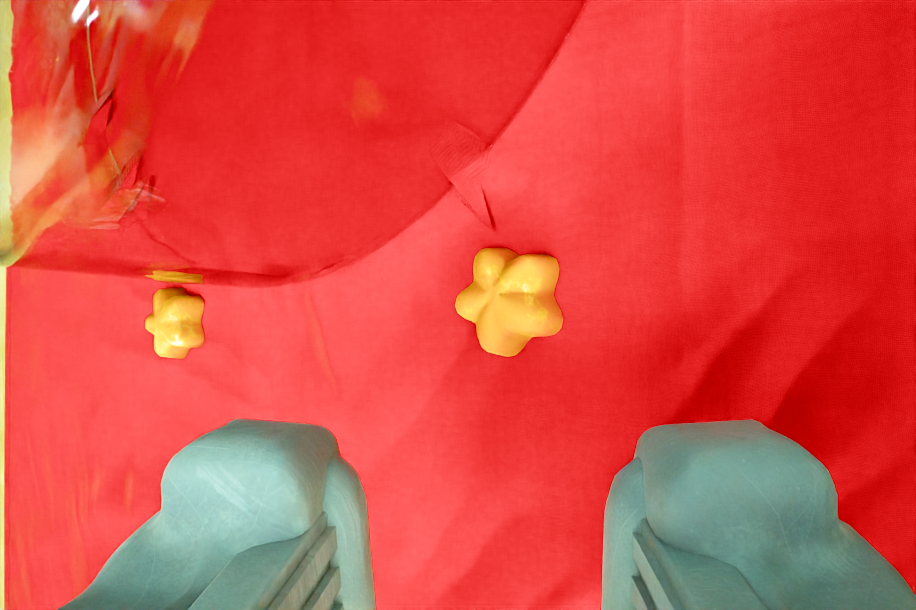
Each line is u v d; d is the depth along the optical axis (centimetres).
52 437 40.2
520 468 20.5
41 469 41.1
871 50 14.8
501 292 19.3
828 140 15.4
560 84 19.7
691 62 17.4
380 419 24.0
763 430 7.4
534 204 20.2
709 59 17.1
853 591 6.6
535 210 20.2
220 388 29.9
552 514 19.9
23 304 42.8
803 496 6.8
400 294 23.4
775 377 16.1
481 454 21.4
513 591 20.7
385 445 23.9
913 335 14.3
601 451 18.9
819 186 15.5
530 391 20.3
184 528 7.8
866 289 14.8
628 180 18.5
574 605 19.4
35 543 41.6
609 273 18.8
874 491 14.7
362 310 24.6
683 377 17.5
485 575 21.3
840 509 15.2
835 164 15.3
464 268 21.8
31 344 42.0
